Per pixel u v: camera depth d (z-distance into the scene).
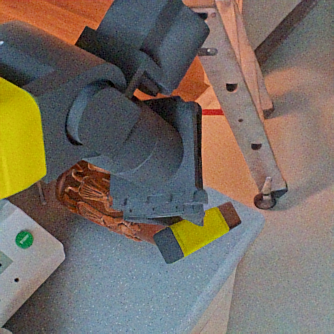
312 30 2.493
